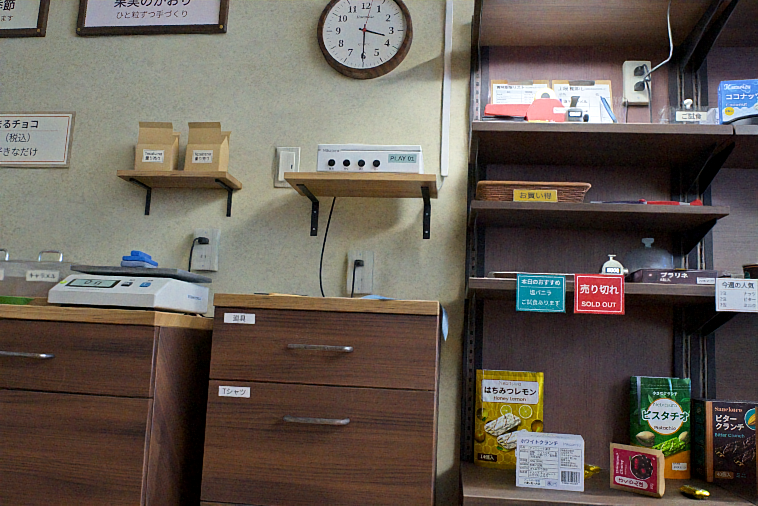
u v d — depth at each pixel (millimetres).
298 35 1977
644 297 1496
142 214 1947
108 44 2041
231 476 1413
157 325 1385
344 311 1434
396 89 1920
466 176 1861
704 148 1599
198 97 1982
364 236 1867
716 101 1798
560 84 1843
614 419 1708
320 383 1422
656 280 1428
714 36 1670
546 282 1442
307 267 1872
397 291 1835
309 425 1412
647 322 1734
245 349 1450
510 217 1643
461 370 1786
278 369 1436
